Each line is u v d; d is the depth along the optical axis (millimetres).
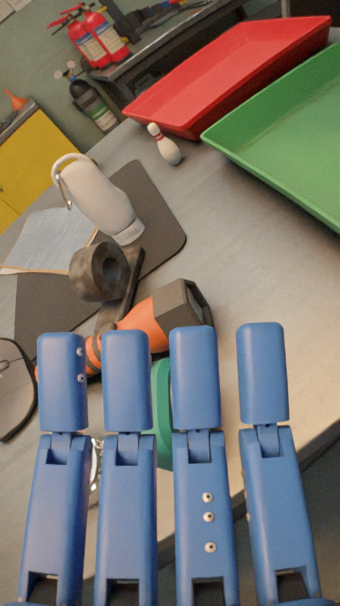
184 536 77
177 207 432
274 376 97
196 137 483
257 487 85
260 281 304
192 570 71
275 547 73
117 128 730
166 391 212
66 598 66
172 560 908
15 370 379
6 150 1676
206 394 97
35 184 1853
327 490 871
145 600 66
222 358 285
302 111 397
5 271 635
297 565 69
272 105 403
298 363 247
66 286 471
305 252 293
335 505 836
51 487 87
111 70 1669
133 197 501
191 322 276
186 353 99
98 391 340
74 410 98
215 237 365
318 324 253
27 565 71
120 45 1569
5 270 638
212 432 99
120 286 368
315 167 333
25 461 344
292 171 349
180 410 96
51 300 475
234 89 450
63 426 96
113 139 701
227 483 87
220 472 88
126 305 370
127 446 96
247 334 99
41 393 98
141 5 1869
